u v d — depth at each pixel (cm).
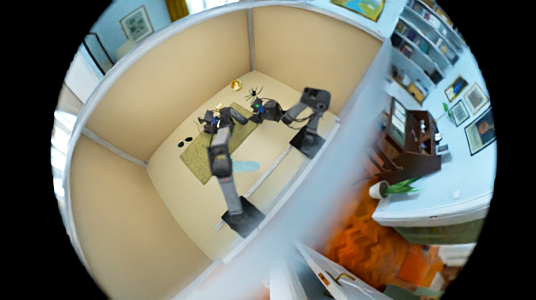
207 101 102.5
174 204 70.6
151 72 47.0
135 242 25.5
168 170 79.0
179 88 72.4
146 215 44.8
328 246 131.6
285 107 101.4
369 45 42.6
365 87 11.4
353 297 25.6
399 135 106.5
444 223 39.7
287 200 7.2
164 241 42.3
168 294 17.5
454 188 38.7
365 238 132.8
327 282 40.2
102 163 30.7
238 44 83.6
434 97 103.6
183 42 50.3
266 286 5.1
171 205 70.1
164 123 78.8
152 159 81.1
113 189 31.6
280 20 60.4
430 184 74.5
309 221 6.8
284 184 79.7
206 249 61.8
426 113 100.9
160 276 22.5
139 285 11.2
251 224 67.8
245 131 91.7
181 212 69.2
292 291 41.3
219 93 106.1
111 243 13.8
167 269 28.7
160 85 58.2
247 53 98.2
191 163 81.6
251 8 58.9
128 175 50.8
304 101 53.1
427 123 100.9
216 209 72.2
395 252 117.0
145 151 74.3
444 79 71.8
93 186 18.7
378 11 80.8
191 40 53.4
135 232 29.6
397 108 123.2
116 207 27.6
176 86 69.3
